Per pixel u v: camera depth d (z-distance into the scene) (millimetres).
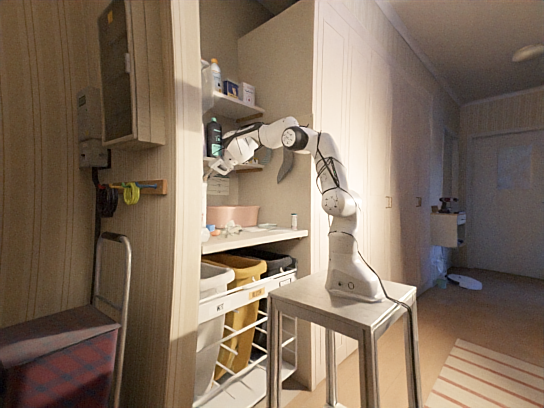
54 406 824
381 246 2395
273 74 1840
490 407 1607
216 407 1371
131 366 1163
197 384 1395
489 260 4462
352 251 1028
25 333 908
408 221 2920
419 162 3186
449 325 2495
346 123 1925
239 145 1369
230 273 1293
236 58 2075
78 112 1427
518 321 2697
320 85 1675
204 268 1440
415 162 3081
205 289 1186
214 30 1937
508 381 1832
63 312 1044
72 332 890
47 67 1432
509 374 1901
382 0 2232
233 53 2054
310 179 1620
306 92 1659
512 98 4286
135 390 1127
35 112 1396
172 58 993
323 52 1687
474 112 4543
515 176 4300
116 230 1328
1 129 1323
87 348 863
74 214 1489
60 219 1452
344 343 1893
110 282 1351
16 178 1350
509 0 2369
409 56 2823
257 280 1476
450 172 4561
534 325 2646
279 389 1019
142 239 1153
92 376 878
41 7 1432
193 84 1038
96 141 1344
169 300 997
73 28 1509
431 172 3545
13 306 1357
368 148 2198
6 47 1346
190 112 1026
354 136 2018
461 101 4495
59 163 1449
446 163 4362
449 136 4341
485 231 4486
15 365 775
